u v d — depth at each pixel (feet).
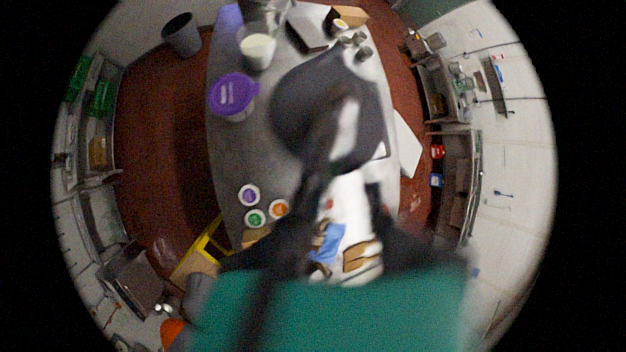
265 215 1.582
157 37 1.669
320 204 0.269
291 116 0.255
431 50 3.874
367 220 0.219
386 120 0.253
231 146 1.403
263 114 1.445
